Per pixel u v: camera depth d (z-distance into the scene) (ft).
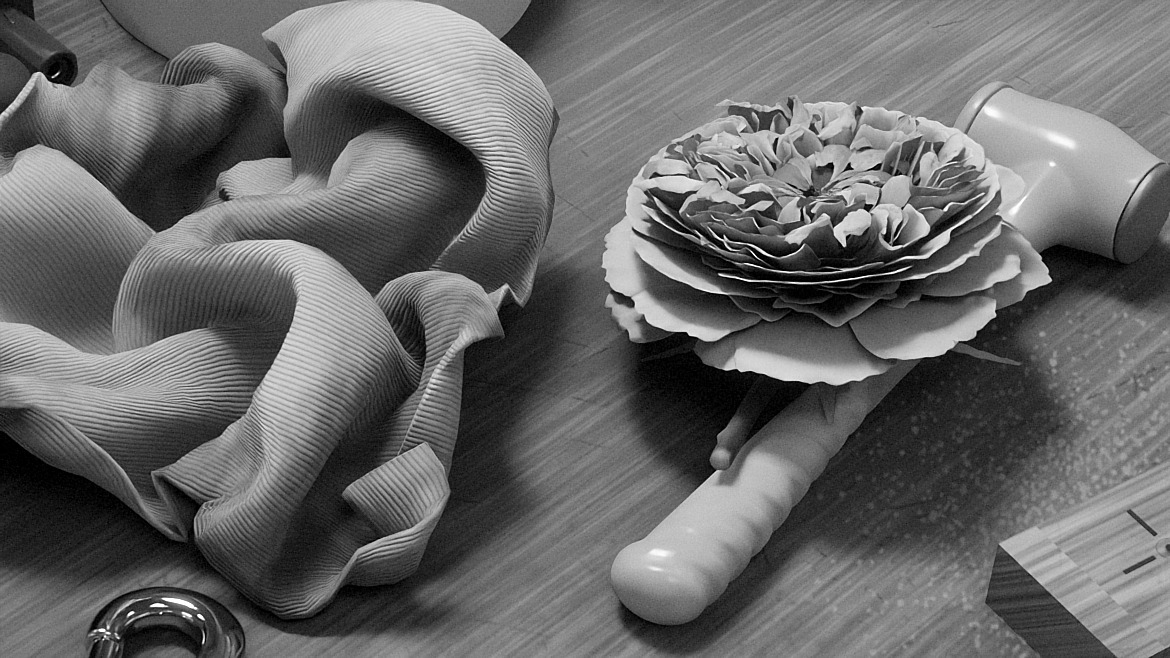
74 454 1.954
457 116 2.118
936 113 2.467
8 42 2.356
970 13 2.580
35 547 2.011
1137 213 2.270
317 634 1.975
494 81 2.142
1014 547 2.010
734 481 2.036
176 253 2.049
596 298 2.254
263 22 2.368
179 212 2.265
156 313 2.086
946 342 2.036
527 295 2.137
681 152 2.152
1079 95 2.504
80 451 1.953
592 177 2.363
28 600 1.975
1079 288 2.313
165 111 2.215
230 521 1.956
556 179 2.357
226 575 1.977
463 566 2.033
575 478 2.107
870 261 2.066
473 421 2.141
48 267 2.116
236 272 2.042
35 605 1.972
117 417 1.987
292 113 2.173
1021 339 2.262
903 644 2.015
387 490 1.968
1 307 2.111
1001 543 2.012
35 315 2.126
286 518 1.964
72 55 2.347
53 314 2.133
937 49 2.535
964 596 2.053
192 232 2.071
